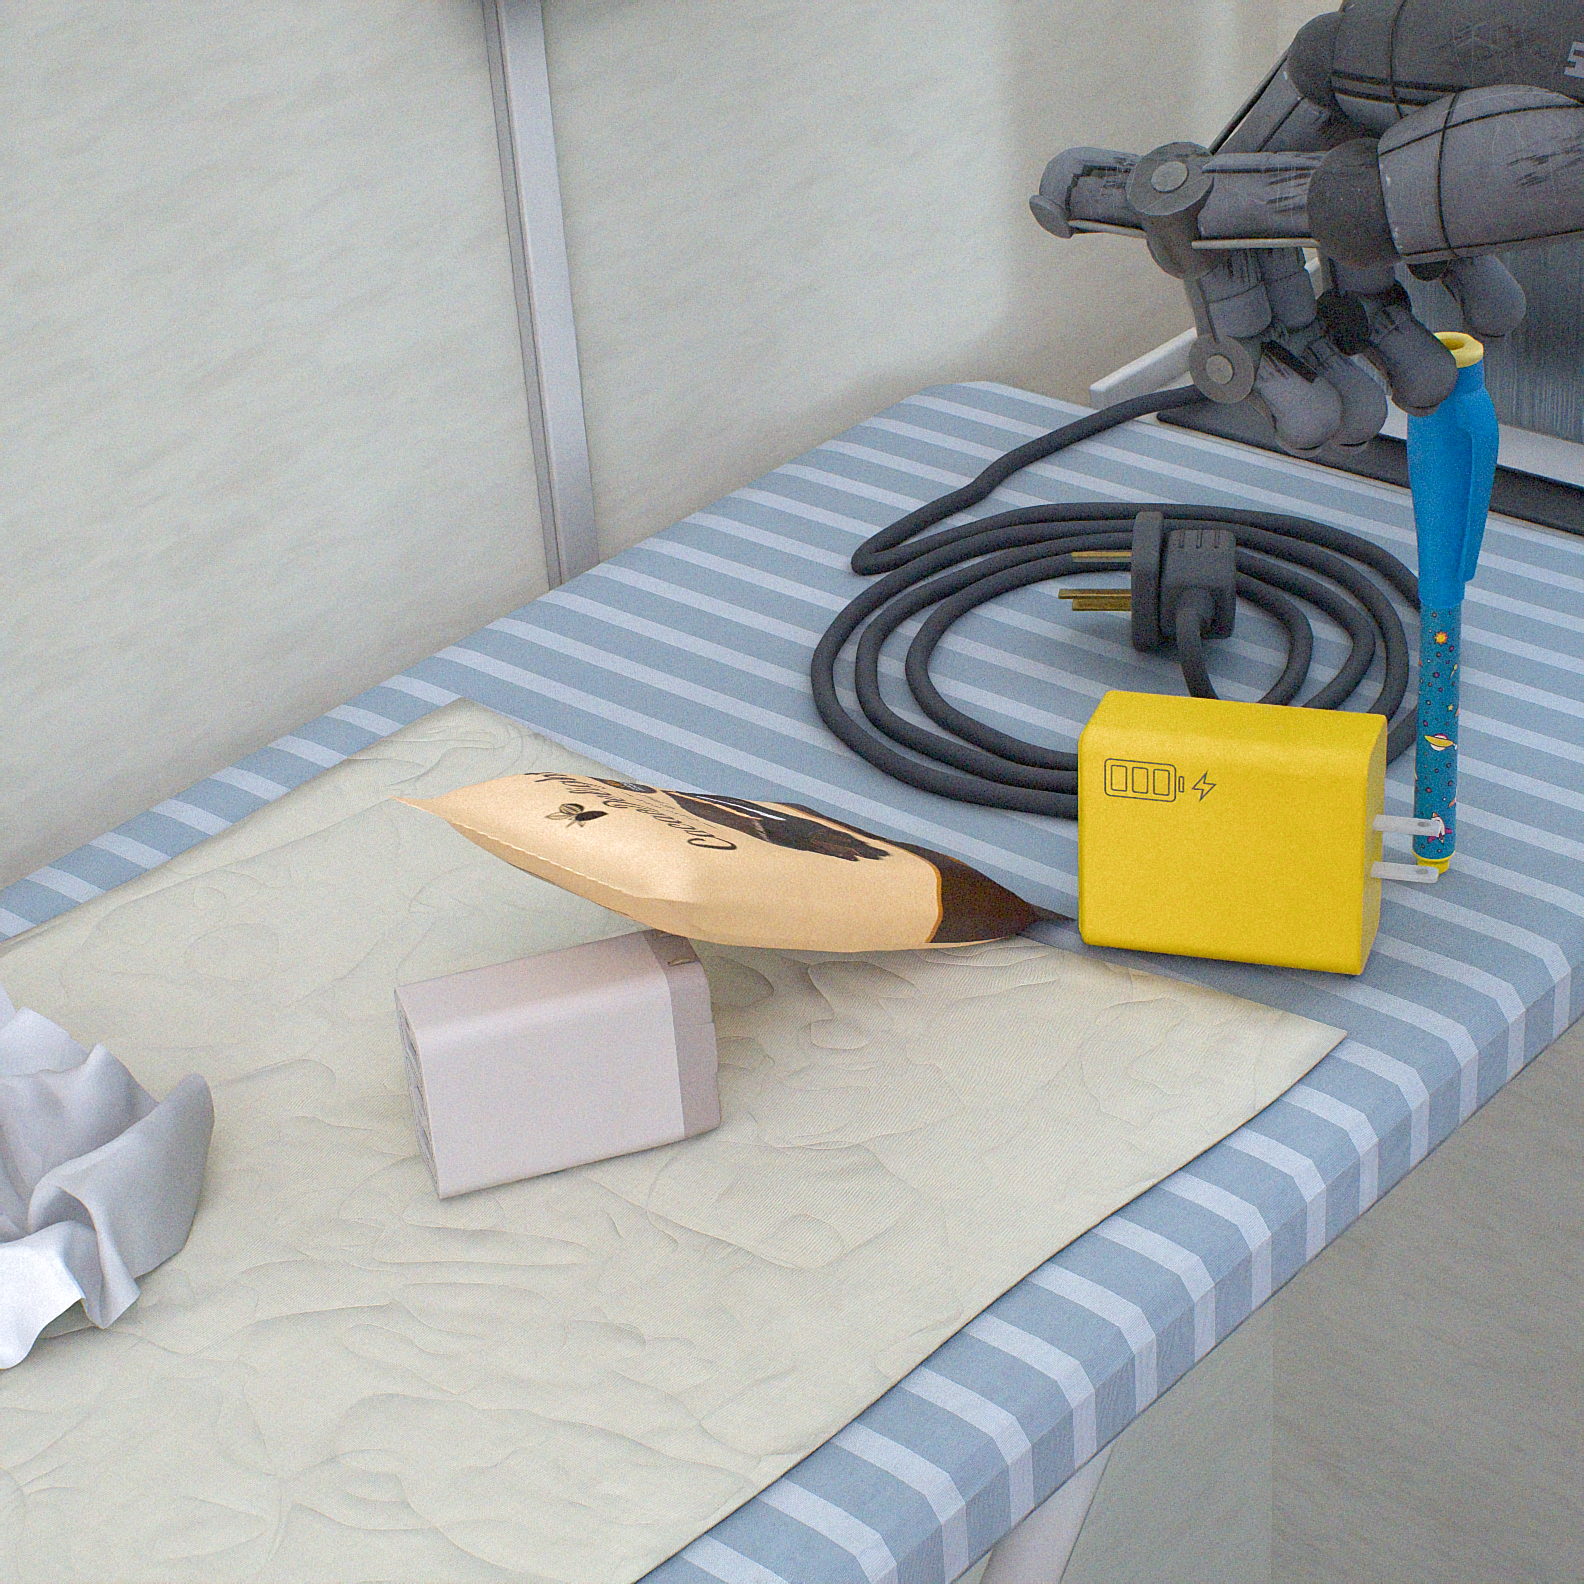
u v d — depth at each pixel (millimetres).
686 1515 682
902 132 1173
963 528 1055
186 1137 772
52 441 931
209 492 980
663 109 1079
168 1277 762
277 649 1019
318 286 989
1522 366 1059
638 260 1090
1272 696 948
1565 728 936
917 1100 802
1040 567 1030
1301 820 815
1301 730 820
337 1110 815
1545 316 1046
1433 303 1071
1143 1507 1610
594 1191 780
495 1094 767
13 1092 787
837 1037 827
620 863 750
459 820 760
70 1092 772
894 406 1157
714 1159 787
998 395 1156
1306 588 1007
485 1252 763
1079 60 1239
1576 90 666
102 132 913
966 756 933
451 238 1024
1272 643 990
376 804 939
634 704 983
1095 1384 722
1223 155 712
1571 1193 1491
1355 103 698
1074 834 904
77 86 903
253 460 990
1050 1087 802
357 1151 799
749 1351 725
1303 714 829
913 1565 685
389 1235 771
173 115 930
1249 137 724
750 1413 708
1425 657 843
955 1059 815
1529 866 876
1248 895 828
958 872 835
